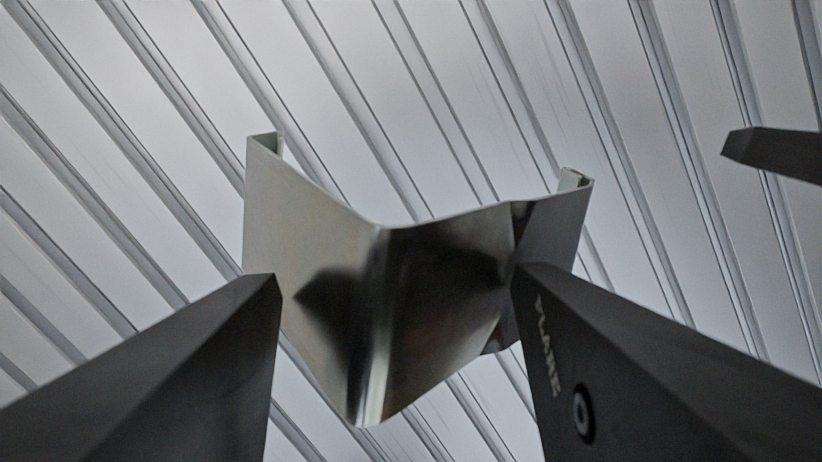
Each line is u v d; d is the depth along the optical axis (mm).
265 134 150
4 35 240
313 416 336
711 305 327
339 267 94
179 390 61
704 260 314
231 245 287
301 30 249
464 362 118
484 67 261
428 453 356
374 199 283
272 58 252
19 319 294
